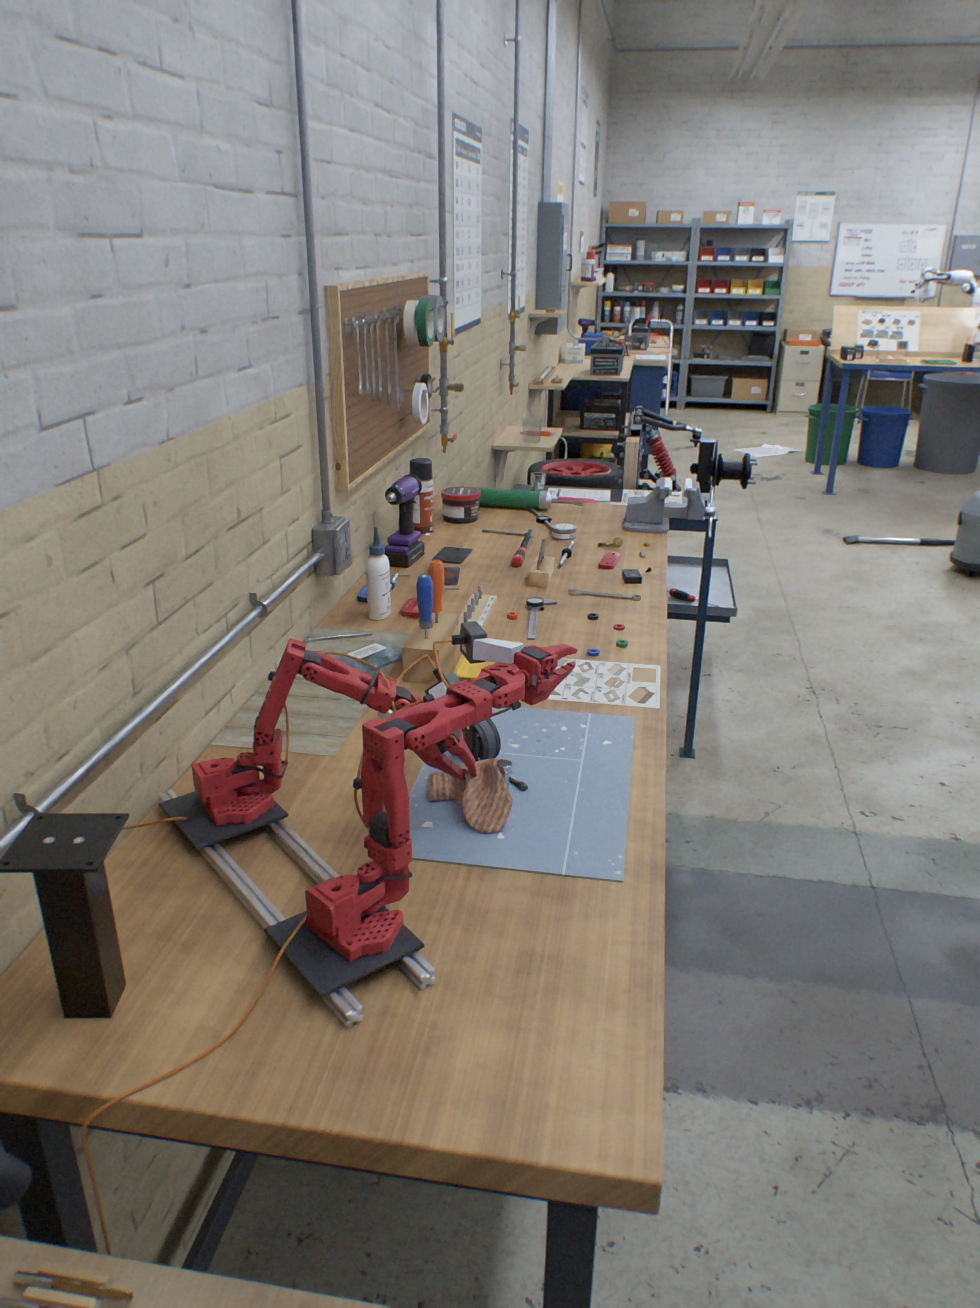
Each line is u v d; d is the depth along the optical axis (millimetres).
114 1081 970
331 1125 924
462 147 3161
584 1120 932
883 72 9111
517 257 4494
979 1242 1772
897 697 3865
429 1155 907
